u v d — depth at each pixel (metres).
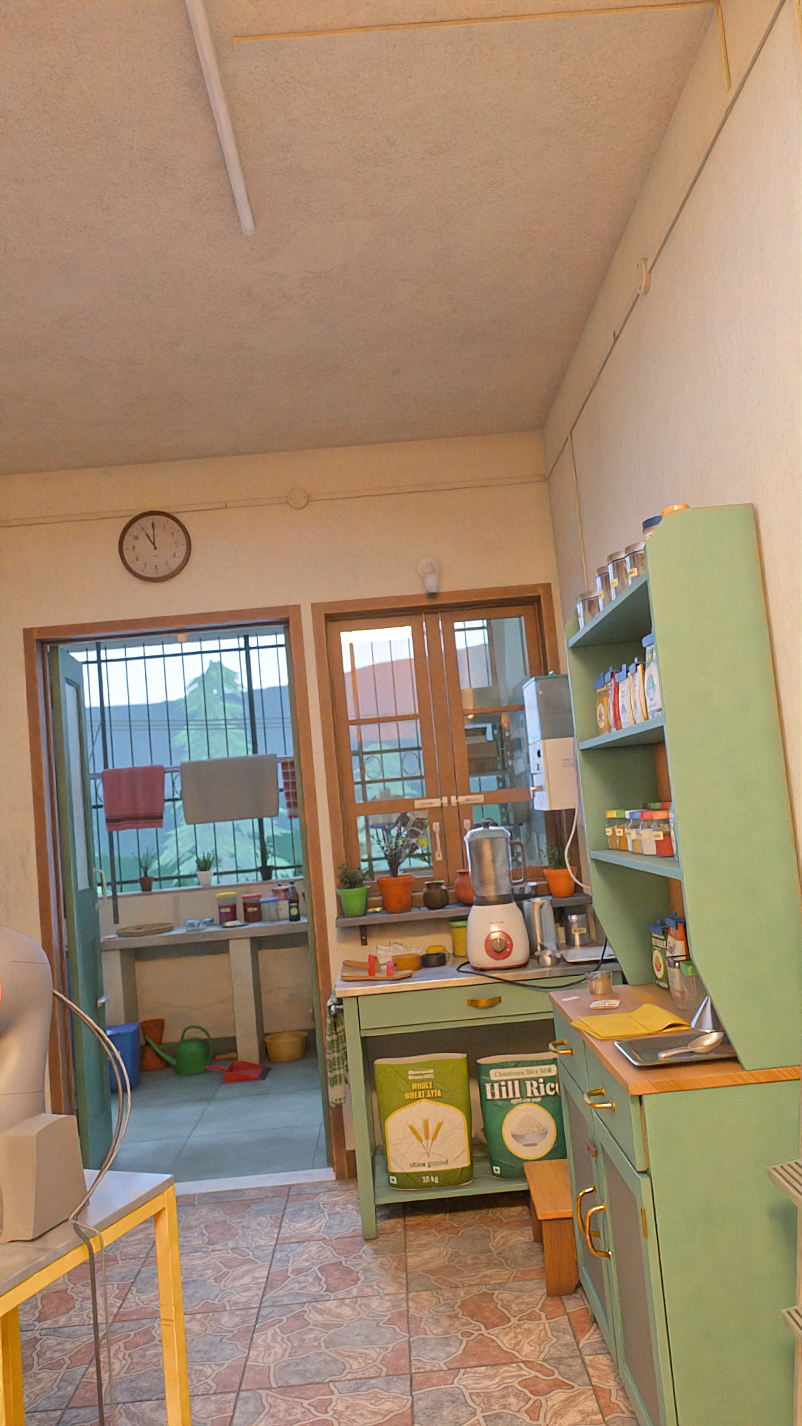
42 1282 1.423
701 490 2.175
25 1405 2.399
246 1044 5.464
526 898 3.648
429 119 2.089
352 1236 3.182
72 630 3.840
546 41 1.901
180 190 2.248
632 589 1.998
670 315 2.277
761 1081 1.776
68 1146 1.571
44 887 3.755
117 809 5.416
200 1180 3.804
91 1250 1.476
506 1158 3.216
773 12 1.609
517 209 2.439
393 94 2.006
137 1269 3.085
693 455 2.206
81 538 3.881
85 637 3.896
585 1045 2.189
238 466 3.913
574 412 3.343
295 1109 4.608
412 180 2.288
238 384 3.276
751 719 1.836
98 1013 4.212
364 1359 2.465
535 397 3.608
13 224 2.316
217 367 3.140
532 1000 3.212
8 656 3.837
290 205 2.340
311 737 3.824
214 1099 4.899
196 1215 3.467
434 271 2.689
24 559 3.871
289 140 2.114
